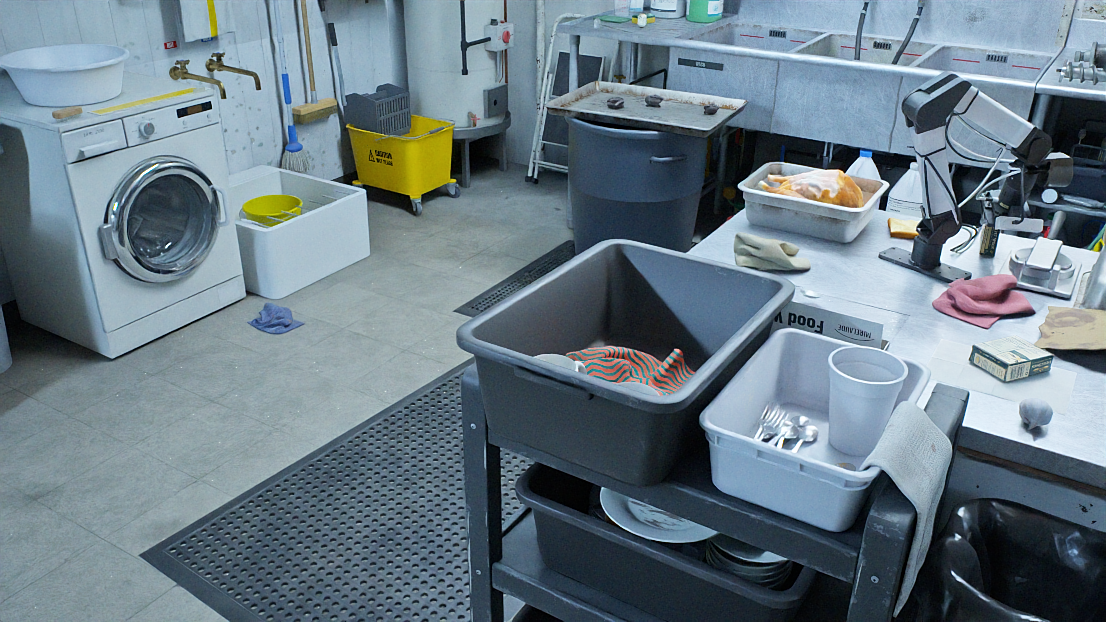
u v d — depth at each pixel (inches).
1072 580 59.11
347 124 184.28
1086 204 131.63
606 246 69.82
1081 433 61.32
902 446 50.90
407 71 200.09
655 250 69.22
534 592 65.37
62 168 118.97
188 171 131.36
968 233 92.06
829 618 63.21
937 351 70.79
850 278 82.41
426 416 119.29
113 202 123.93
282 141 175.44
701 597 59.35
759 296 65.72
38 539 98.52
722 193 182.92
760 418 60.97
